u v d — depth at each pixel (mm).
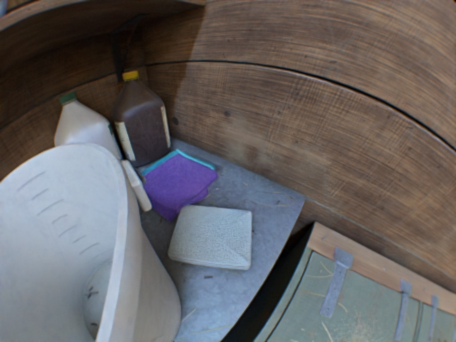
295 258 380
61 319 111
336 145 279
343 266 289
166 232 316
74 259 191
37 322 66
